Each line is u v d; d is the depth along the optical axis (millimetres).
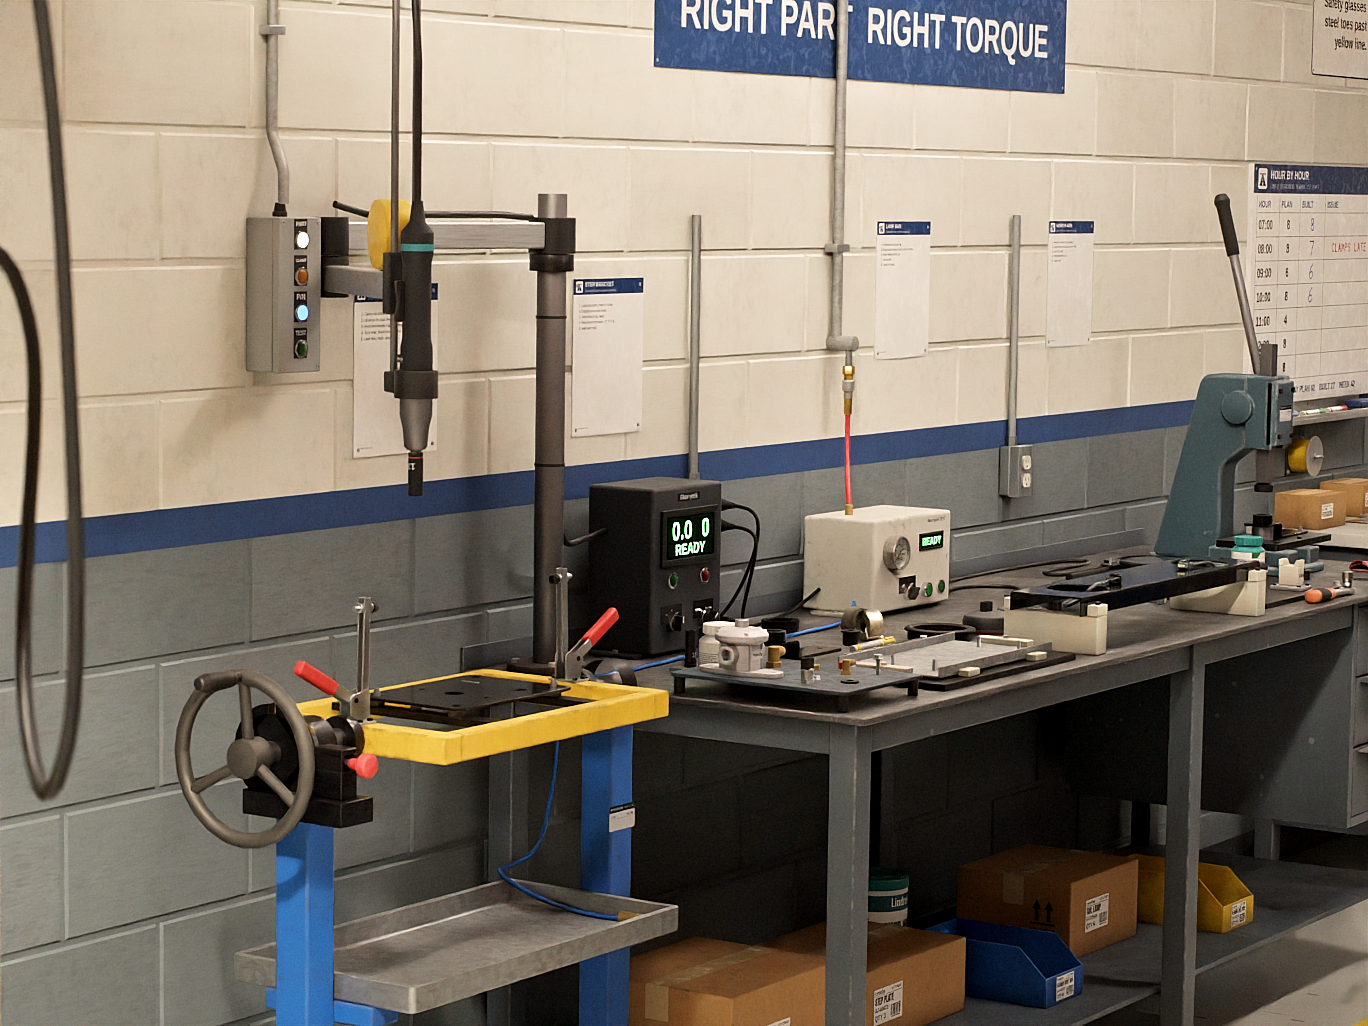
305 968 4654
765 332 6331
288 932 4666
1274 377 7168
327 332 5258
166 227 4933
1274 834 8276
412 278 4745
